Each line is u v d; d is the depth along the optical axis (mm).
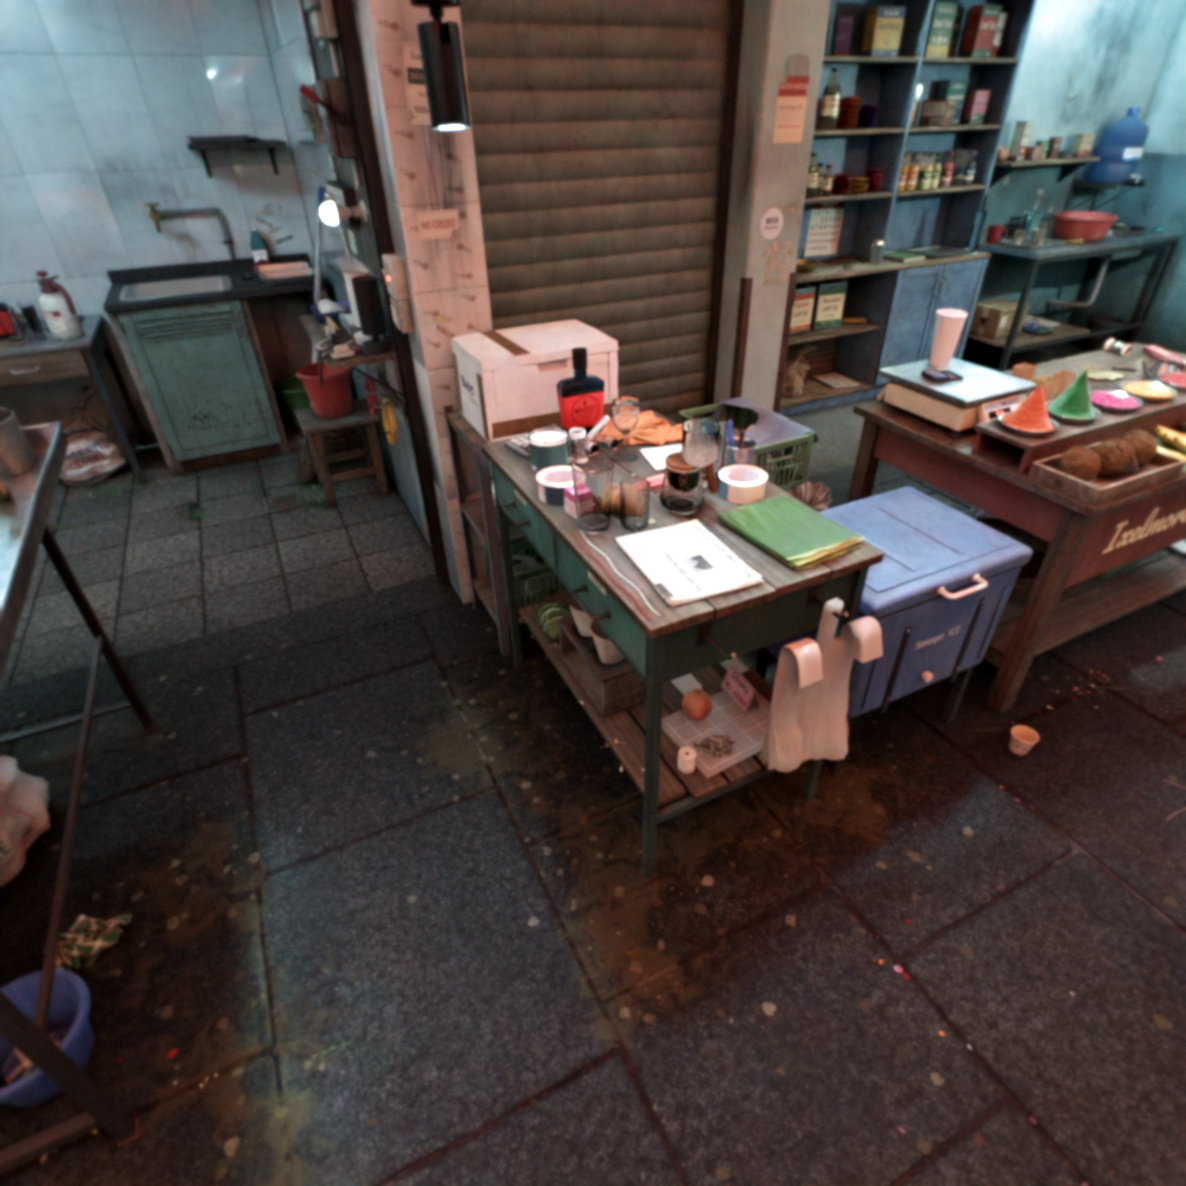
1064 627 2199
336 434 3654
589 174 2259
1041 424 1856
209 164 3541
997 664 2130
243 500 3444
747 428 2726
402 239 1996
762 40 2159
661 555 1432
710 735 1786
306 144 3137
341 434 3666
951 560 1743
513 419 2013
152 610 2690
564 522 1573
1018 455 1974
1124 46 4392
